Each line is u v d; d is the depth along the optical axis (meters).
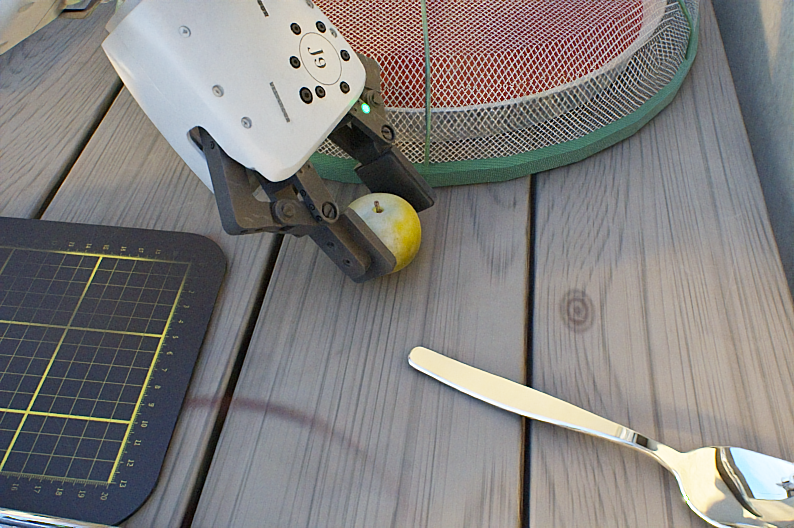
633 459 0.355
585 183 0.481
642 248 0.444
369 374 0.383
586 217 0.461
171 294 0.411
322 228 0.378
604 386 0.381
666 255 0.441
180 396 0.369
